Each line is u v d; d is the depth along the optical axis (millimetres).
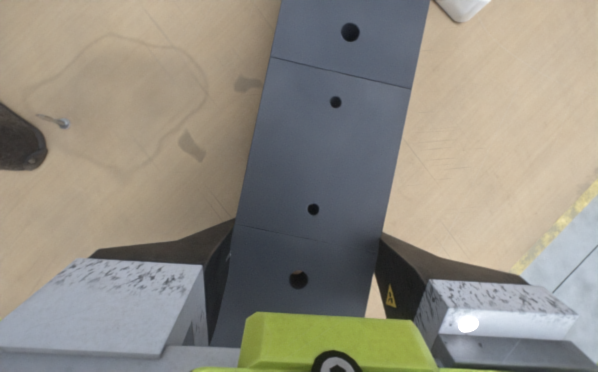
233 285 119
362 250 121
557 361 69
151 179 179
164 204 179
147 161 179
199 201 180
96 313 60
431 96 187
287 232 120
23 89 175
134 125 178
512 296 76
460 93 188
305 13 120
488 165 189
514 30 190
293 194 120
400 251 104
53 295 63
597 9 192
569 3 191
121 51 178
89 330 56
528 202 190
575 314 71
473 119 188
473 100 188
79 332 55
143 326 58
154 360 53
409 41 122
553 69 191
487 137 189
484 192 189
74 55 177
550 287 1027
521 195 190
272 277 120
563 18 191
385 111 122
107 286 67
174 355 54
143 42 178
